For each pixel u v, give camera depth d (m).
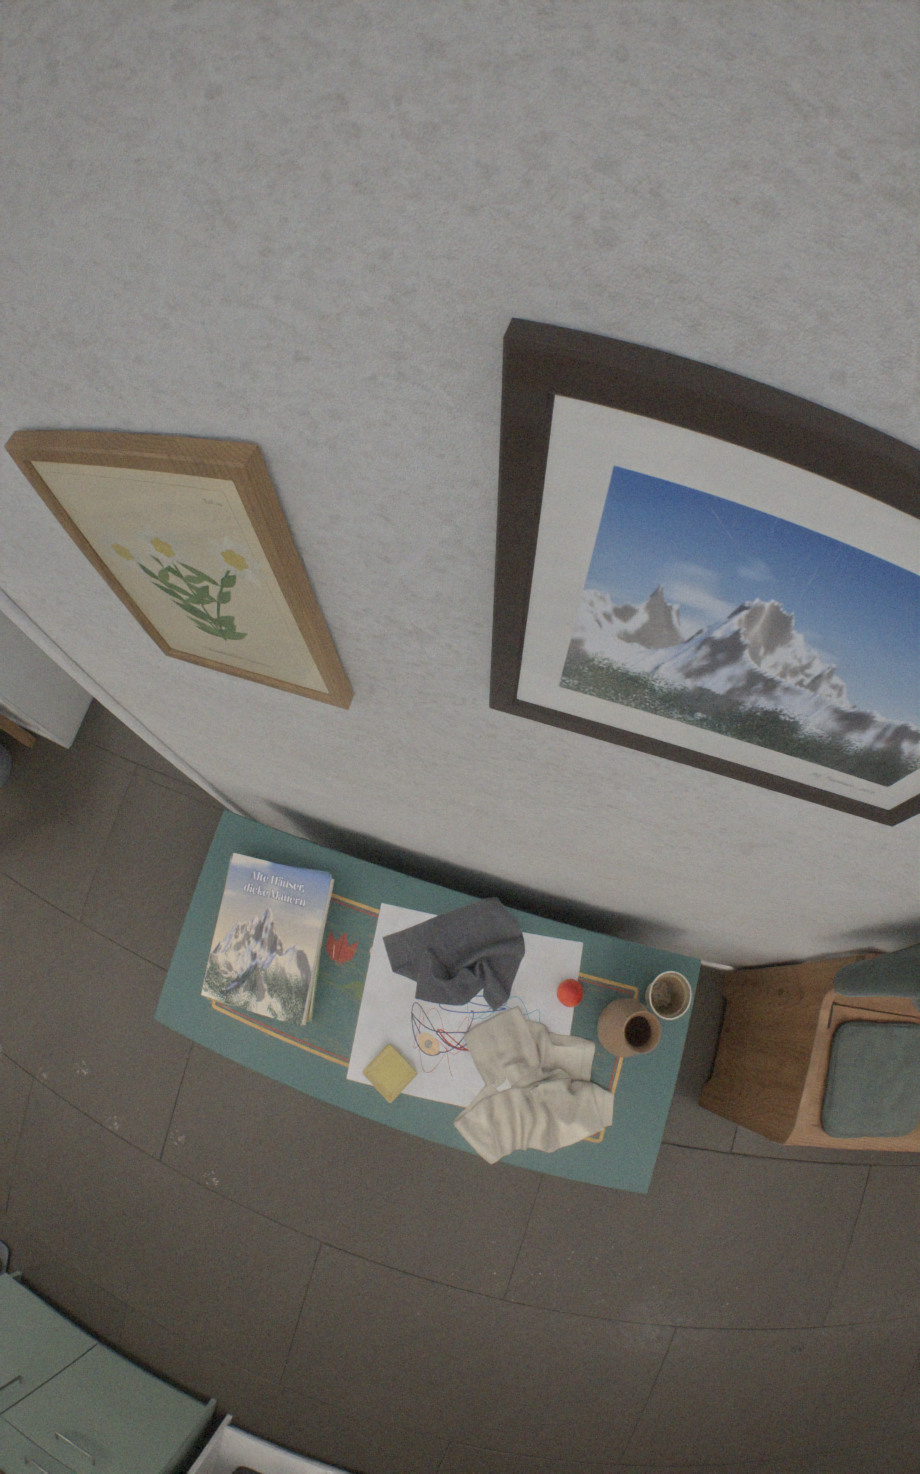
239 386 0.297
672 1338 1.262
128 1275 1.325
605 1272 1.375
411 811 1.053
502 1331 1.306
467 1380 1.233
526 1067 1.109
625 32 0.108
